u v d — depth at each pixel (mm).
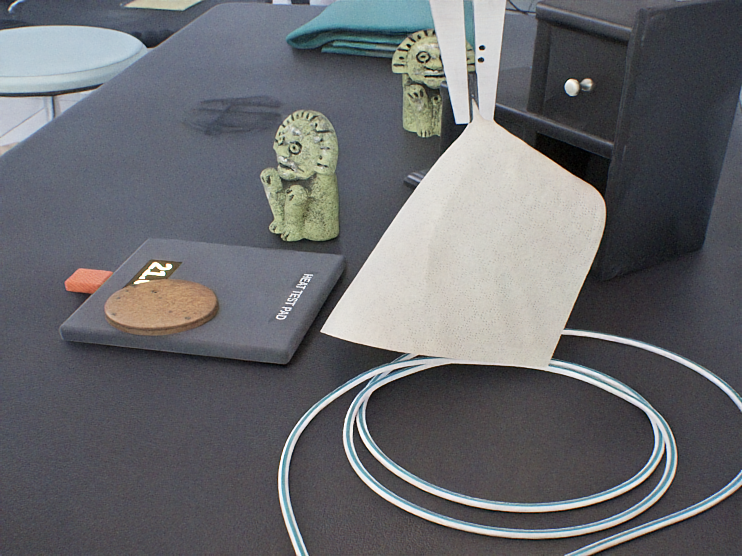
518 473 595
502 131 607
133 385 673
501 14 599
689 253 837
